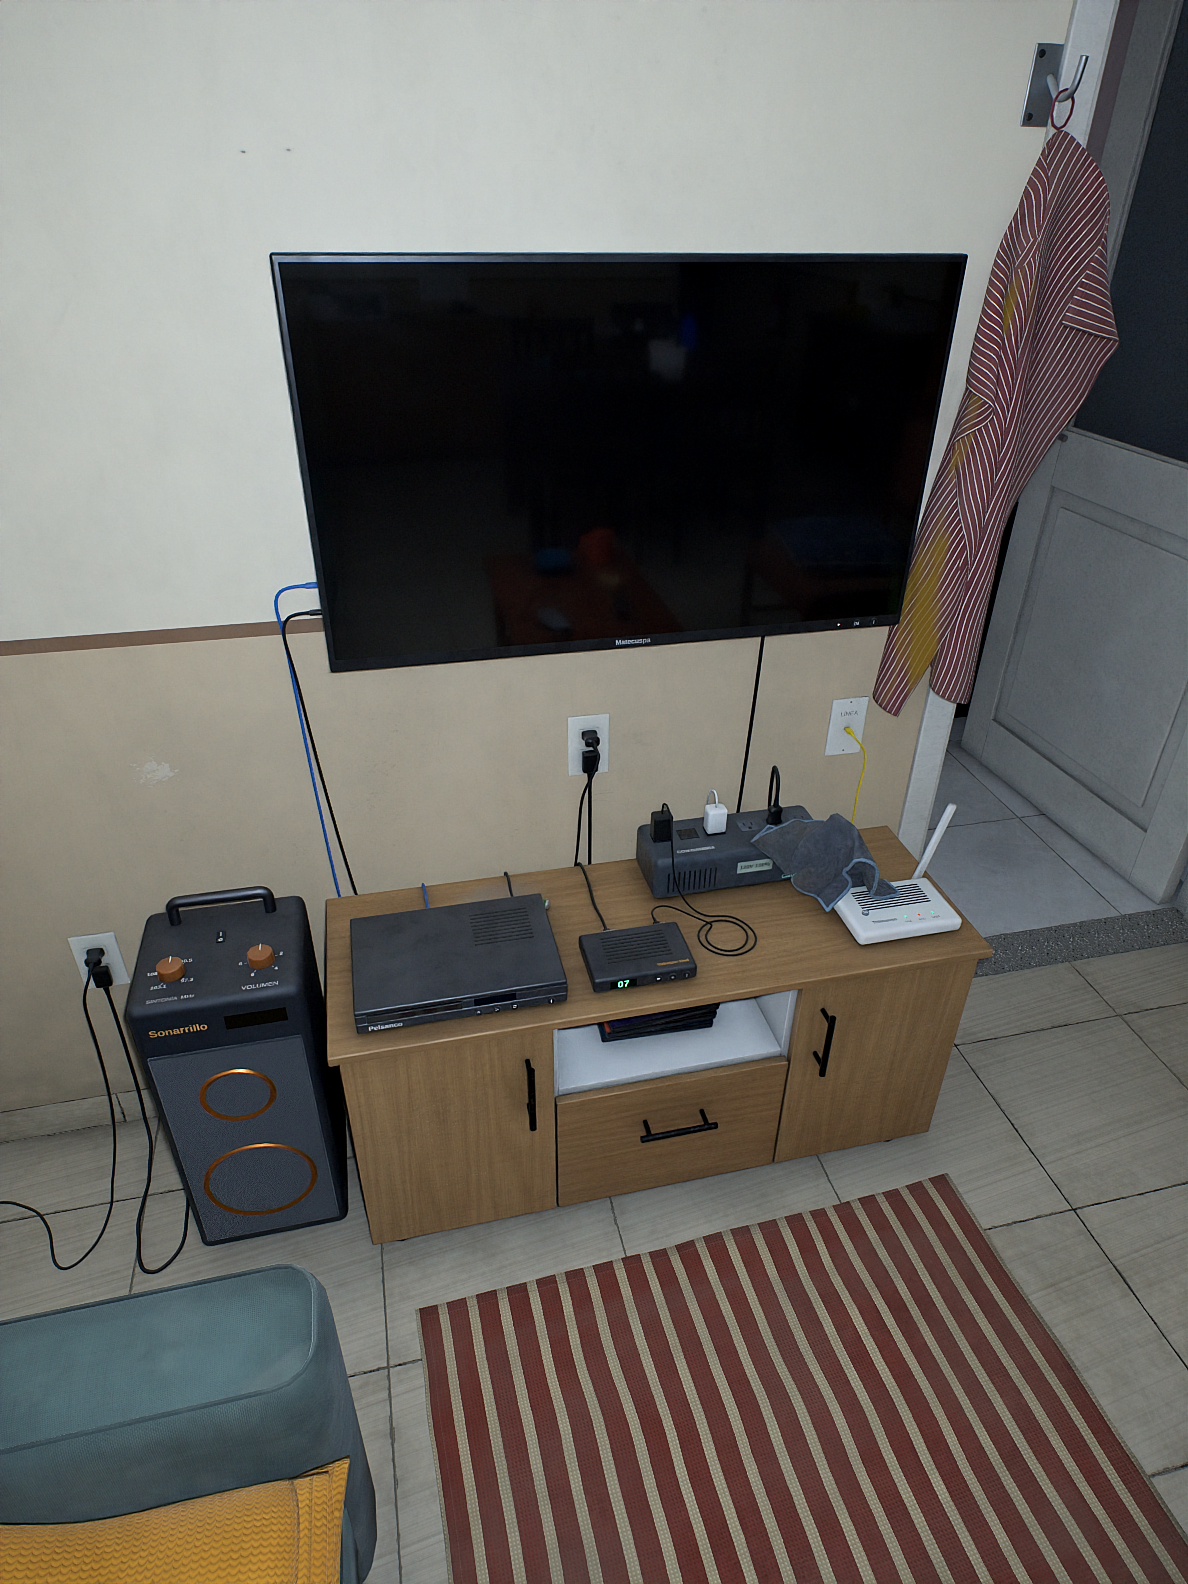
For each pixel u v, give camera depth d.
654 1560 1.301
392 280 1.177
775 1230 1.705
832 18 1.216
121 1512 0.948
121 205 1.146
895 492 1.480
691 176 1.270
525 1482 1.375
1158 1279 1.651
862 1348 1.540
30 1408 0.888
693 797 1.800
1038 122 1.331
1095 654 2.564
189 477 1.316
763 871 1.660
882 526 1.505
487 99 1.176
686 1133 1.577
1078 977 2.270
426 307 1.201
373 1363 1.513
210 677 1.467
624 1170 1.653
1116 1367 1.528
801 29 1.214
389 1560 1.301
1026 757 2.870
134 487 1.307
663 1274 1.634
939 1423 1.450
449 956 1.456
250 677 1.482
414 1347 1.535
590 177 1.244
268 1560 0.896
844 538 1.500
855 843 1.538
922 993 1.594
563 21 1.154
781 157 1.283
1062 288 1.428
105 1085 1.828
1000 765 2.986
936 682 1.666
